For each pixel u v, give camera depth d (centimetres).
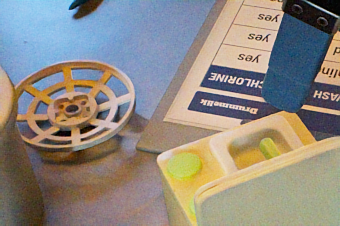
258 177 44.4
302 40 34.5
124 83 67.0
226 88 67.2
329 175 46.8
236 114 65.4
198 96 66.7
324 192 47.5
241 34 71.2
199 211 44.3
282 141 51.3
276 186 45.5
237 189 44.3
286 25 34.2
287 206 46.9
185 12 74.0
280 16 72.5
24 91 66.8
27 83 67.0
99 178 62.4
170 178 49.4
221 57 69.5
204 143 51.0
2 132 52.3
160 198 61.1
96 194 61.4
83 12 74.3
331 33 33.4
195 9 74.3
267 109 65.6
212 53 69.8
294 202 47.0
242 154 51.5
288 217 47.6
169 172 49.4
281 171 44.9
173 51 70.9
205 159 50.2
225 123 64.8
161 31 72.5
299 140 50.5
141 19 73.6
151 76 69.1
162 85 68.4
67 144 64.6
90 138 64.9
